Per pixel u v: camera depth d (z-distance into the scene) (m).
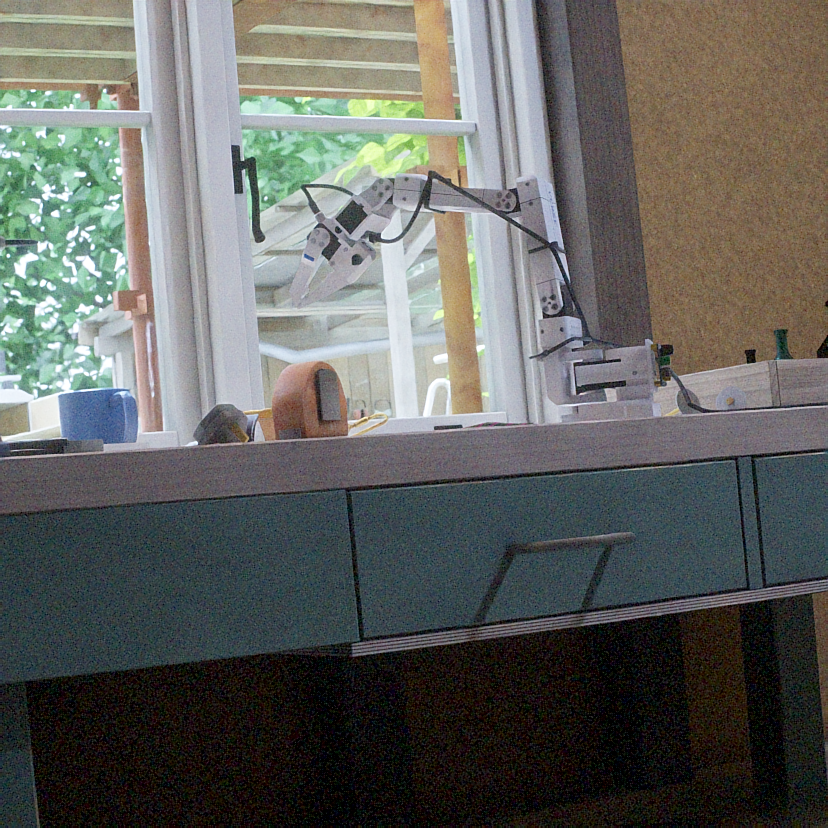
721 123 2.752
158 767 2.205
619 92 2.562
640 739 2.476
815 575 1.828
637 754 2.478
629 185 2.555
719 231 2.728
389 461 1.594
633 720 2.483
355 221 1.922
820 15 2.883
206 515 1.503
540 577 1.661
